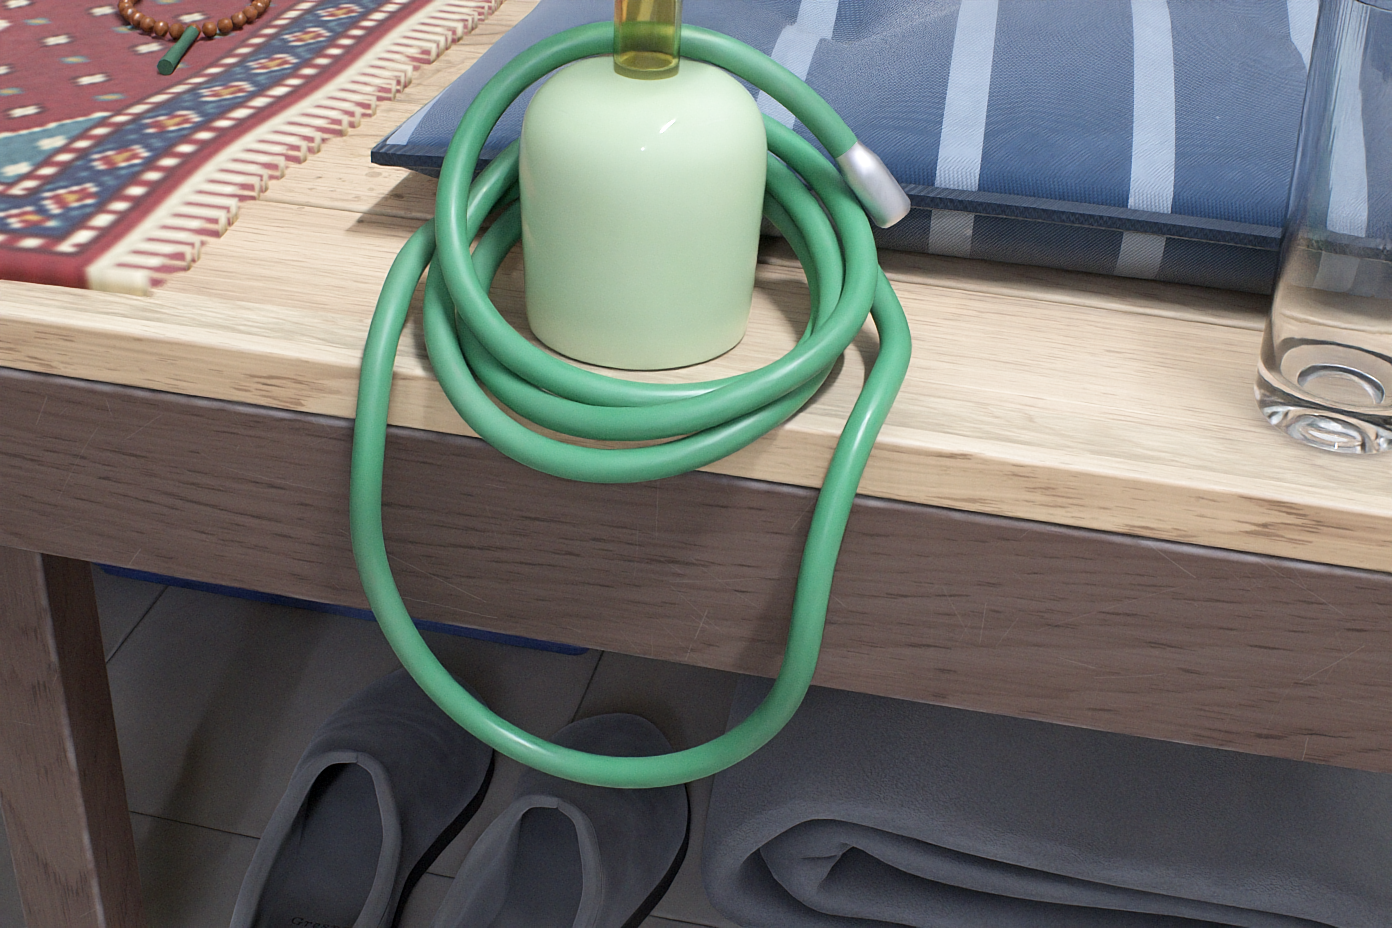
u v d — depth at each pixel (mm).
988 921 941
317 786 1039
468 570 643
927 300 674
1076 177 663
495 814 1049
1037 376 626
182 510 657
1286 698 599
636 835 961
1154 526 579
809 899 956
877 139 674
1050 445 586
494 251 640
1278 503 566
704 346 618
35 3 925
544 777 976
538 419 584
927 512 594
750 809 947
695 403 572
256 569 663
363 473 605
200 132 762
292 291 657
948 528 595
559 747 652
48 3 925
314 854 992
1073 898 933
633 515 618
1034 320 664
